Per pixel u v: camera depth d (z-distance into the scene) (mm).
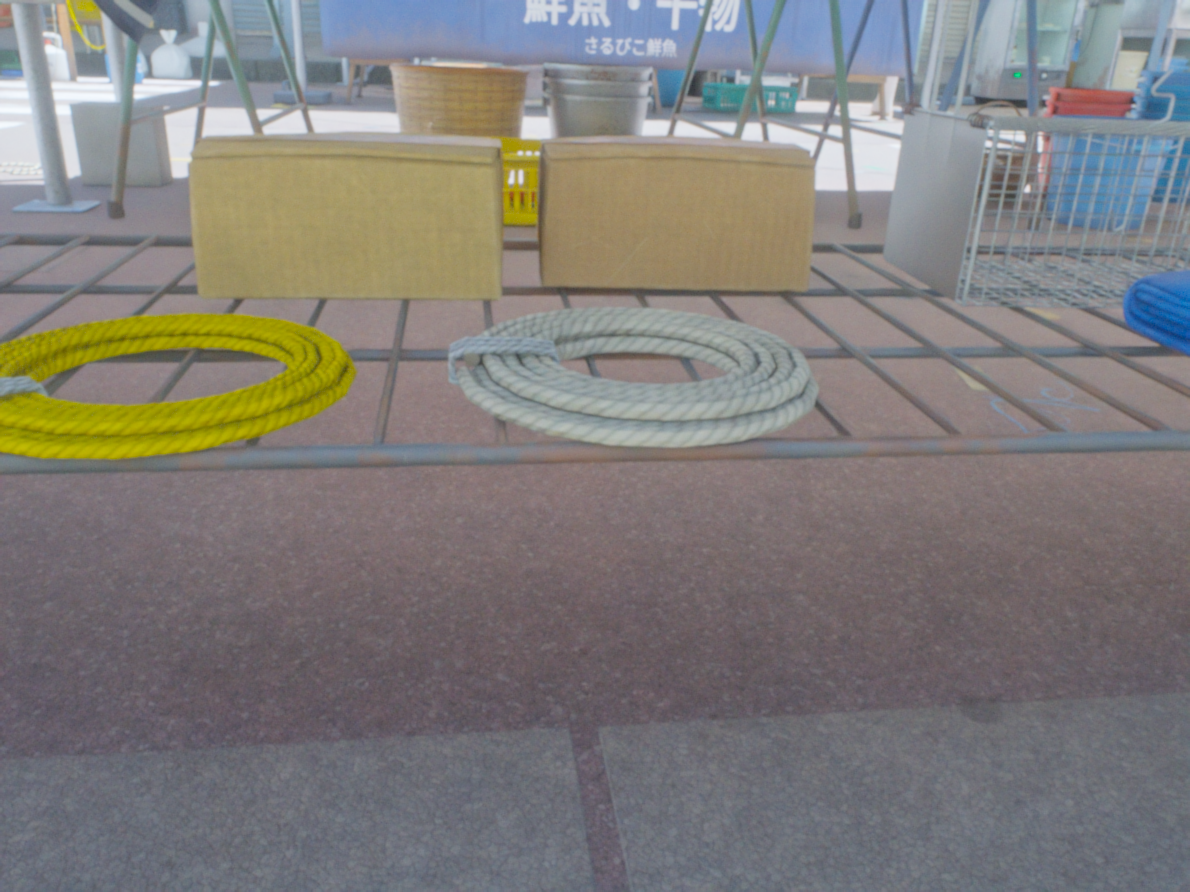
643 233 622
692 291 670
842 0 5319
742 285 639
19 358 428
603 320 508
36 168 2563
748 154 609
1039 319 610
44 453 355
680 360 504
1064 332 584
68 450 356
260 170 548
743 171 610
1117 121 710
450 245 576
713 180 610
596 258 627
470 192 567
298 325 492
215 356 500
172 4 9346
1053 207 2378
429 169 557
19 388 386
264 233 561
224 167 546
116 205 1964
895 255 721
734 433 393
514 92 2385
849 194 2163
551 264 627
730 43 5337
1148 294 564
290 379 417
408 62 5830
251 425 380
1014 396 465
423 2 5042
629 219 618
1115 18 7499
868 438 409
